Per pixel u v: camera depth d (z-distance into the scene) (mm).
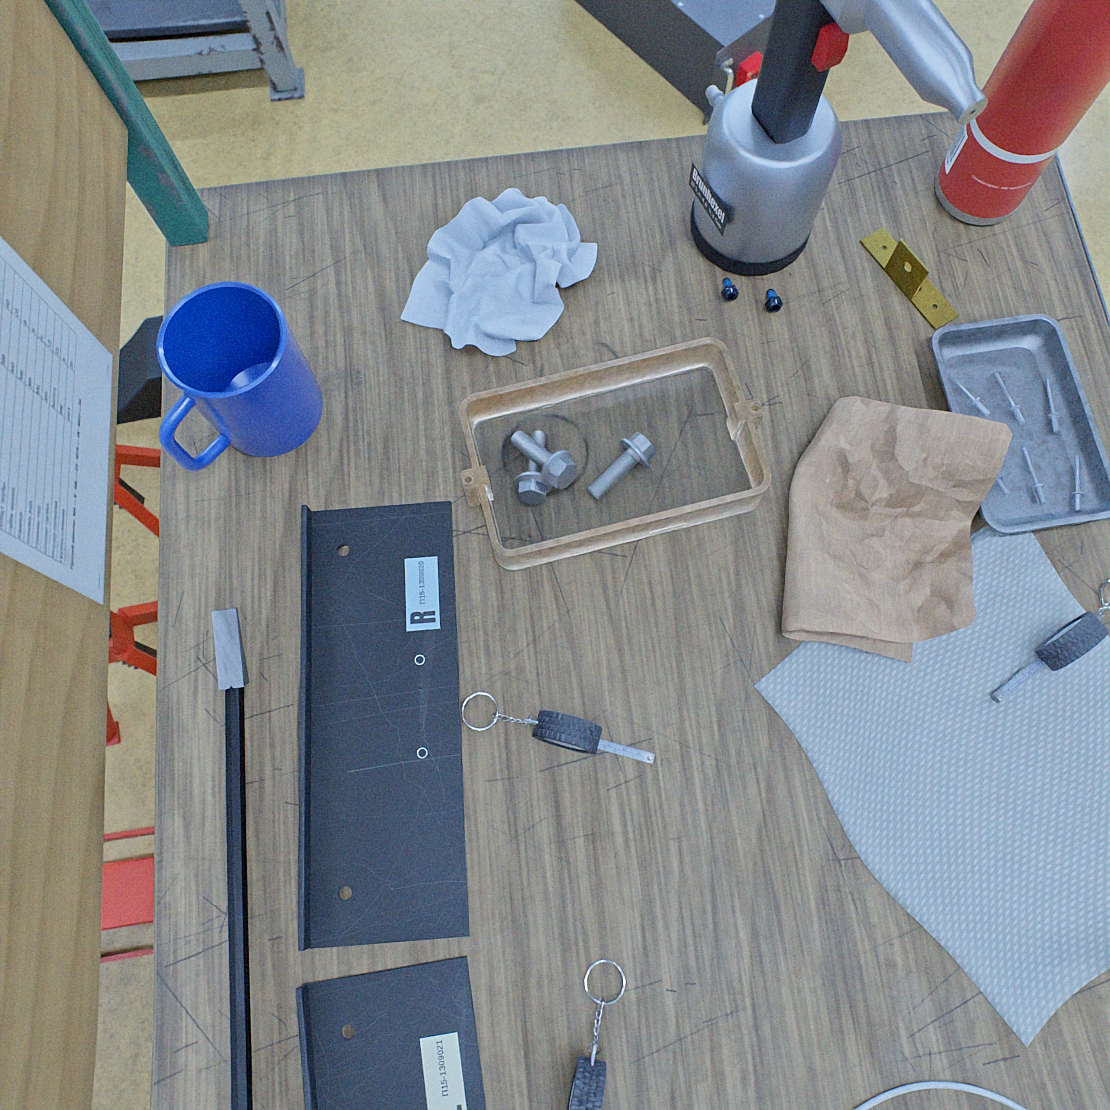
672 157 711
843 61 1833
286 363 569
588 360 661
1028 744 576
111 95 556
